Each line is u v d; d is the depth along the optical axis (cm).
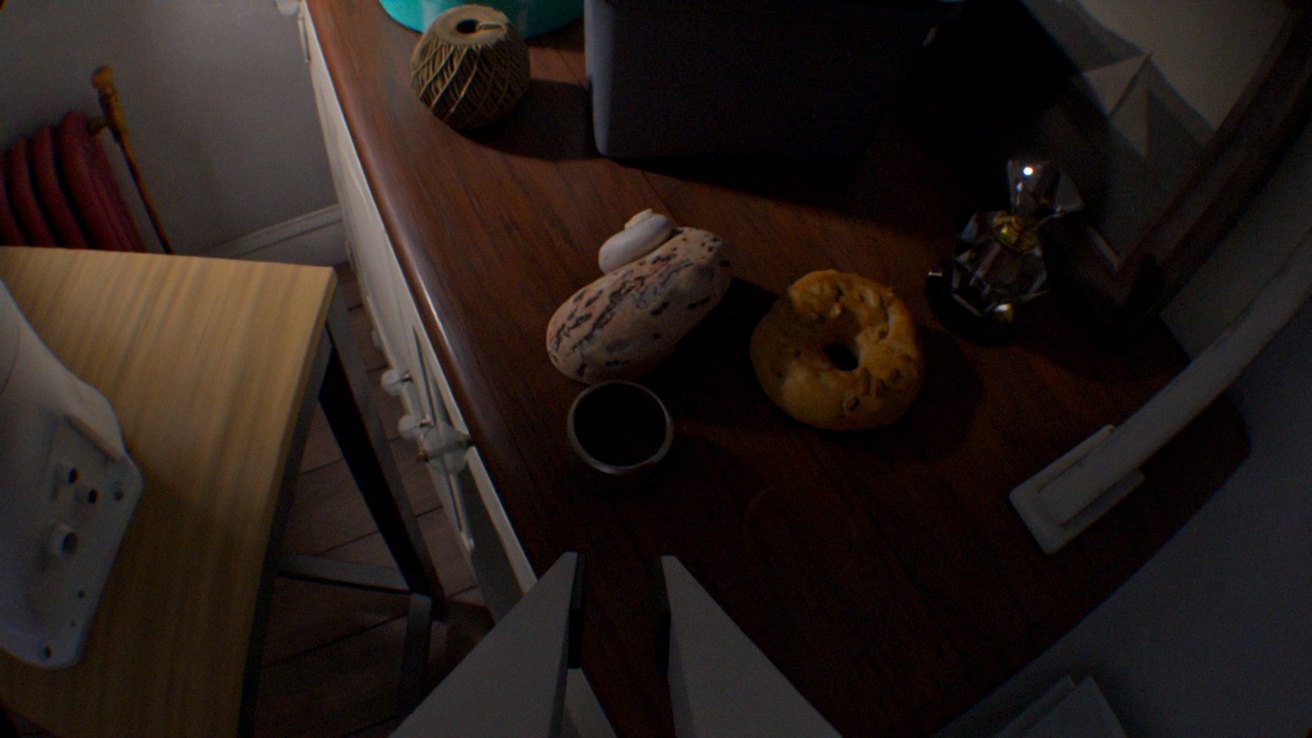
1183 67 35.5
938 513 36.6
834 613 33.3
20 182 86.2
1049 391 41.5
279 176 137.9
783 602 33.4
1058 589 35.1
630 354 35.3
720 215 44.9
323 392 66.0
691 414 37.8
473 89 42.2
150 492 45.9
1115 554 36.5
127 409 48.7
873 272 44.2
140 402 49.2
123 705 37.7
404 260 41.2
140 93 106.3
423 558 105.1
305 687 115.9
